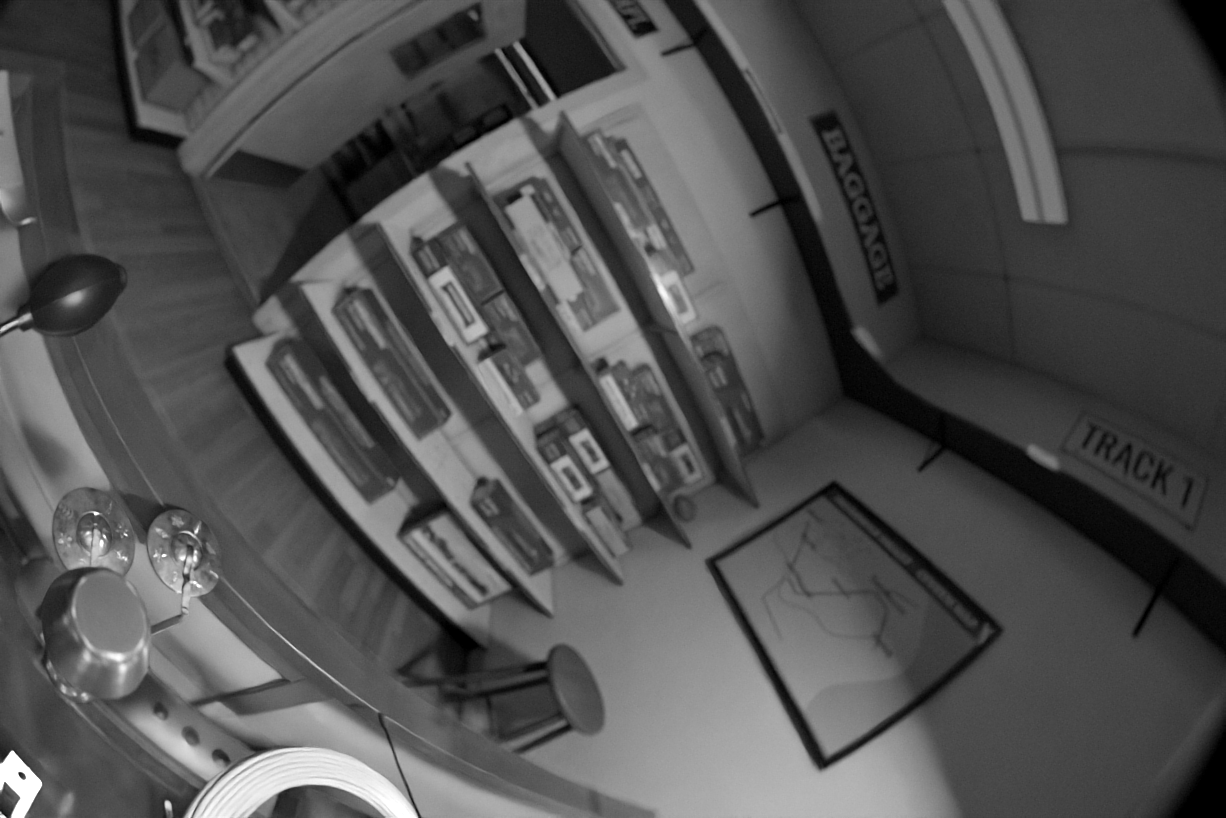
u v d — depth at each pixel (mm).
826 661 980
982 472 1105
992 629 680
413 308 1618
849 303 1862
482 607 1998
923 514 1175
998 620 688
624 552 1865
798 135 1552
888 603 1003
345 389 1684
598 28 1306
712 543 1720
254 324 1508
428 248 1343
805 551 1391
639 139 1498
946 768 477
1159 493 381
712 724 1009
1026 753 334
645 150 1517
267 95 1205
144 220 902
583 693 1098
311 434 1469
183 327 1056
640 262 1398
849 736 734
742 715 986
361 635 1265
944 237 1458
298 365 1375
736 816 700
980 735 479
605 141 1291
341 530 1507
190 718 174
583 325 1630
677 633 1405
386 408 1435
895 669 813
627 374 1584
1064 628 489
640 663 1363
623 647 1469
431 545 1713
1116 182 399
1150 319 447
